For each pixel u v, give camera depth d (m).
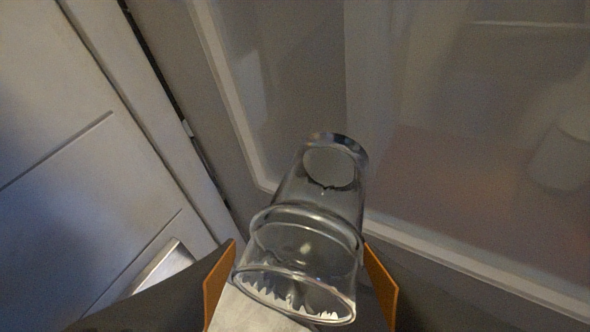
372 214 0.385
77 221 0.359
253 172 0.457
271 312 0.480
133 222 0.428
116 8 0.323
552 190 0.233
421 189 0.308
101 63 0.330
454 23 0.191
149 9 0.320
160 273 0.465
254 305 0.492
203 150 0.494
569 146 0.205
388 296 0.127
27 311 0.338
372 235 0.394
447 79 0.218
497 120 0.219
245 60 0.316
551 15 0.164
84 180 0.353
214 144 0.457
